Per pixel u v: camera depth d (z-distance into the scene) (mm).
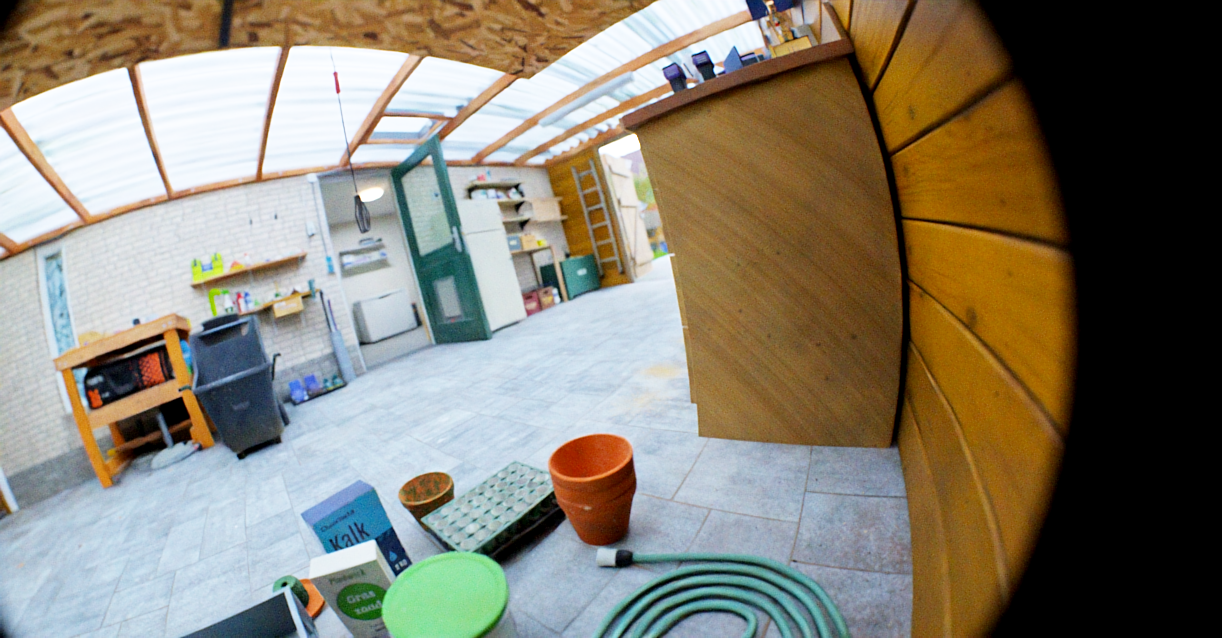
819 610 258
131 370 1620
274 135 2352
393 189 3860
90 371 1390
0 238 789
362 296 6876
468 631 346
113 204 1781
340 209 5747
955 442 177
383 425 1725
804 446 631
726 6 1588
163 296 2179
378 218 7143
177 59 1038
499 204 4617
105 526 838
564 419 1283
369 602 475
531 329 3393
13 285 1044
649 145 754
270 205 2849
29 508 861
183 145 1755
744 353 726
